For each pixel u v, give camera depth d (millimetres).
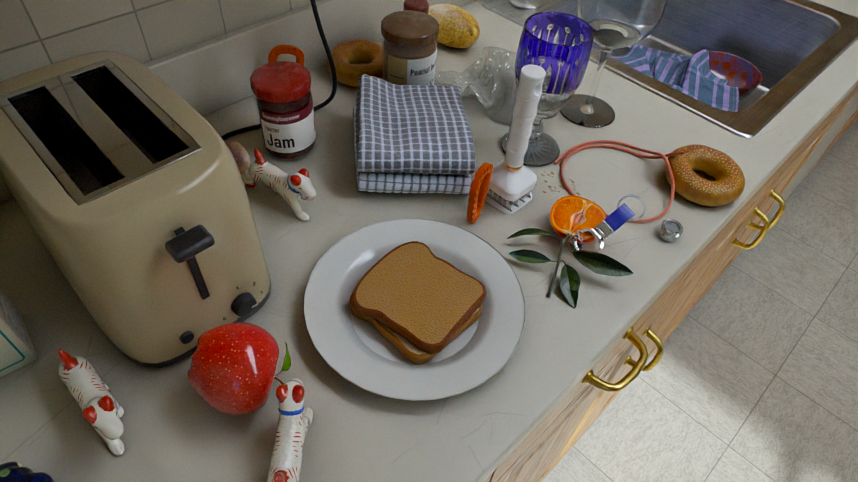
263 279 571
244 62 801
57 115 540
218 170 461
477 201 692
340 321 572
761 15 1218
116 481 472
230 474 481
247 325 498
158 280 464
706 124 862
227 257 507
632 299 630
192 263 476
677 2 1330
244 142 773
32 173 440
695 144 769
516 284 609
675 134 840
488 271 623
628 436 1483
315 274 603
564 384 556
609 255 672
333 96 819
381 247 639
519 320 579
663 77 1257
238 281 535
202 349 474
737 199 751
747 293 1826
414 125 706
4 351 511
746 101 1240
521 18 1049
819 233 2030
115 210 419
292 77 689
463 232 656
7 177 456
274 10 801
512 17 1047
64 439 492
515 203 714
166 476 477
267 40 808
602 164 783
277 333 576
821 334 1734
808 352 1687
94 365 541
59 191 428
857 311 1802
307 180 644
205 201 458
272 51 785
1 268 611
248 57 801
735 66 1252
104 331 533
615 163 787
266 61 827
